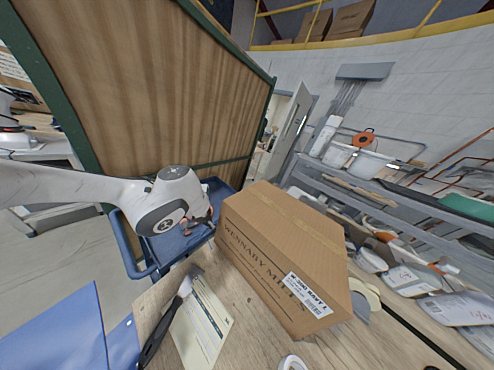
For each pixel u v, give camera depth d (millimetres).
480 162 1623
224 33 680
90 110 473
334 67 2110
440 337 546
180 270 499
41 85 385
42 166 194
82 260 1089
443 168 1749
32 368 383
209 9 2133
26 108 1541
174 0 499
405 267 609
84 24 403
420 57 1668
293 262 343
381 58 1822
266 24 3282
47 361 390
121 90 501
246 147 1413
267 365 377
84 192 236
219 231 568
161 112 630
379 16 3647
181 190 280
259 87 1087
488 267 441
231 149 1218
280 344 413
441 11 3218
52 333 419
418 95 1721
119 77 484
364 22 2176
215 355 366
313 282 318
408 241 2103
